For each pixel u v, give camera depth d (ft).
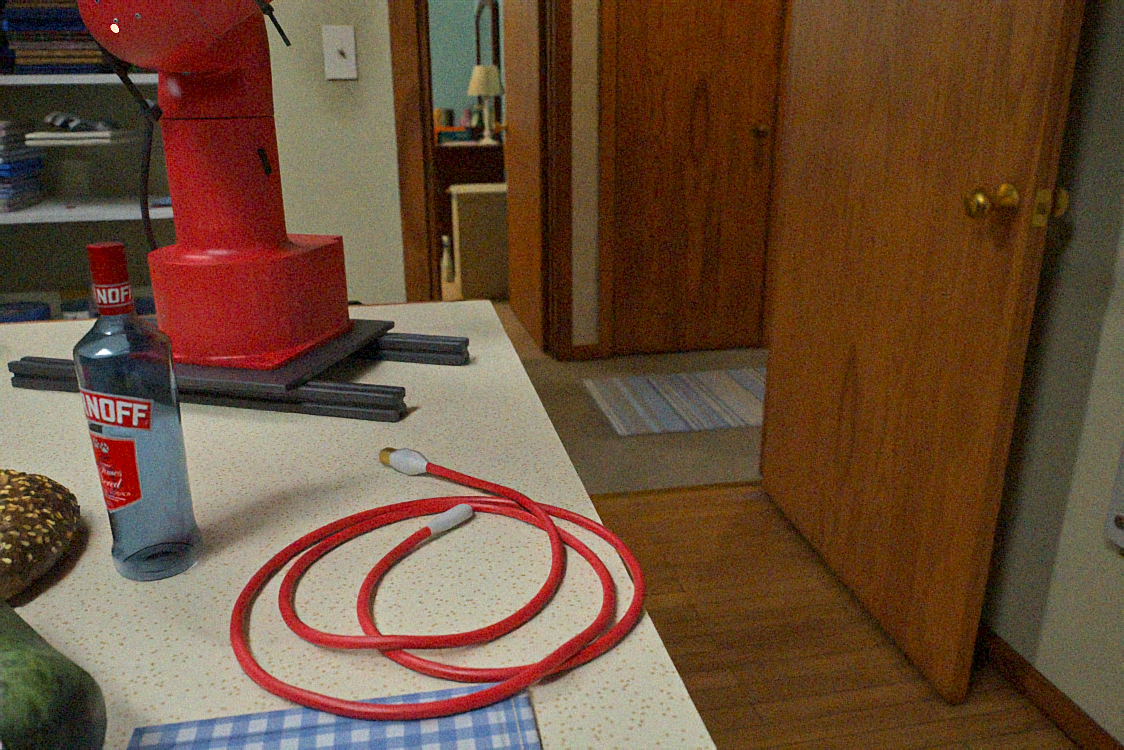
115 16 1.613
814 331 6.906
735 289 12.397
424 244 6.854
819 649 5.911
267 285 2.053
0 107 7.723
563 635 1.181
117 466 1.248
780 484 7.761
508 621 1.183
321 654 1.144
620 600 1.262
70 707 0.857
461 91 22.602
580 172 11.455
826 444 6.802
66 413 2.009
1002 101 4.522
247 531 1.465
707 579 6.765
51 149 7.907
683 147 11.612
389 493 1.601
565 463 1.725
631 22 10.983
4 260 8.123
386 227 6.808
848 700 5.414
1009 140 4.486
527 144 12.431
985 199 4.430
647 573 6.855
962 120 4.867
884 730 5.156
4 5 6.991
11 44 6.599
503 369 2.307
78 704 0.867
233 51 1.917
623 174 11.572
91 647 1.159
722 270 12.269
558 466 1.712
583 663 1.123
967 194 4.531
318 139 6.510
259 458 1.757
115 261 1.200
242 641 1.143
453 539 1.436
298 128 6.460
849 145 6.172
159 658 1.136
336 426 1.922
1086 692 4.949
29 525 1.301
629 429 9.712
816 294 6.833
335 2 6.240
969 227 4.860
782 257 7.446
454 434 1.874
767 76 11.527
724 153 11.744
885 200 5.733
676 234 11.974
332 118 6.481
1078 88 4.723
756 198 12.031
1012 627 5.543
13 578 1.240
